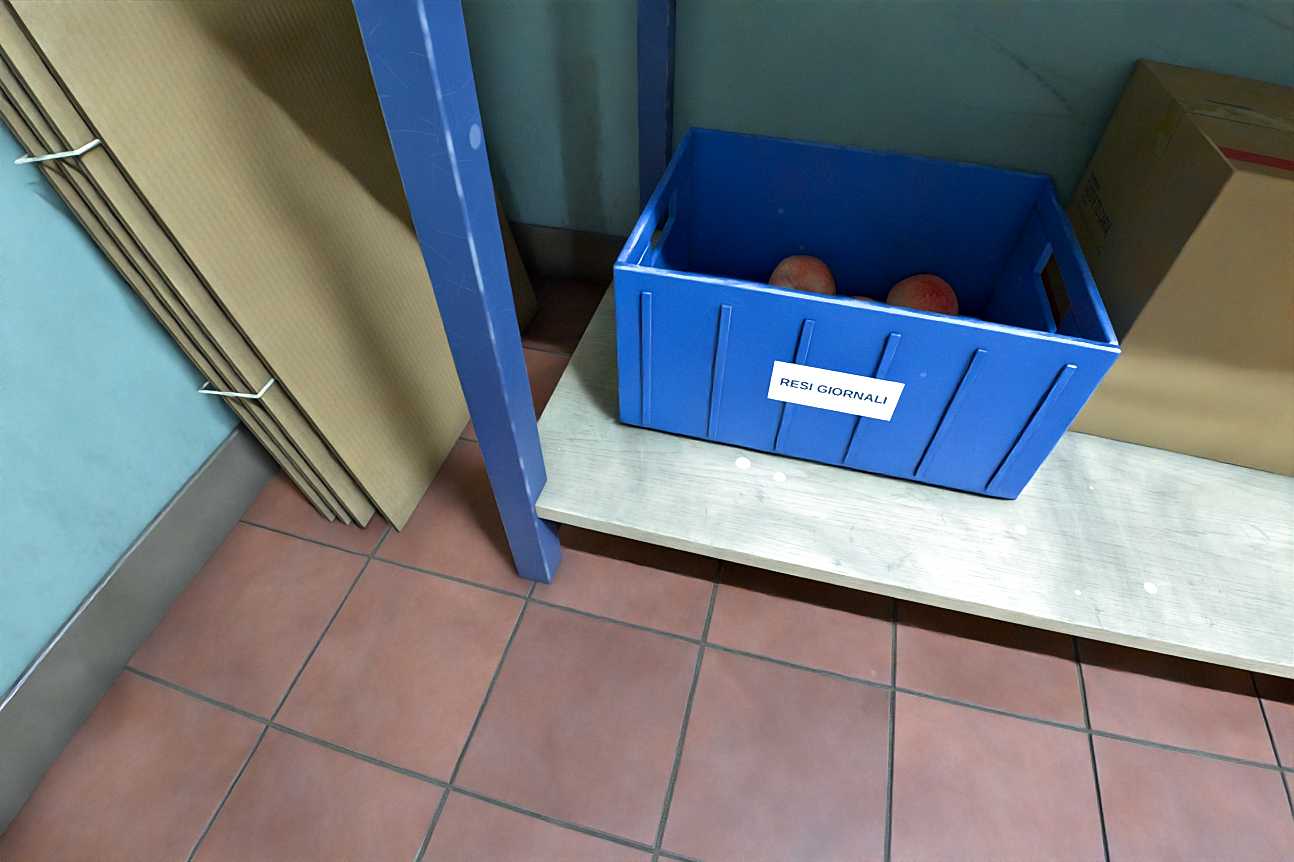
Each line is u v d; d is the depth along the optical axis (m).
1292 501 0.598
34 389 0.504
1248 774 0.559
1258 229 0.466
